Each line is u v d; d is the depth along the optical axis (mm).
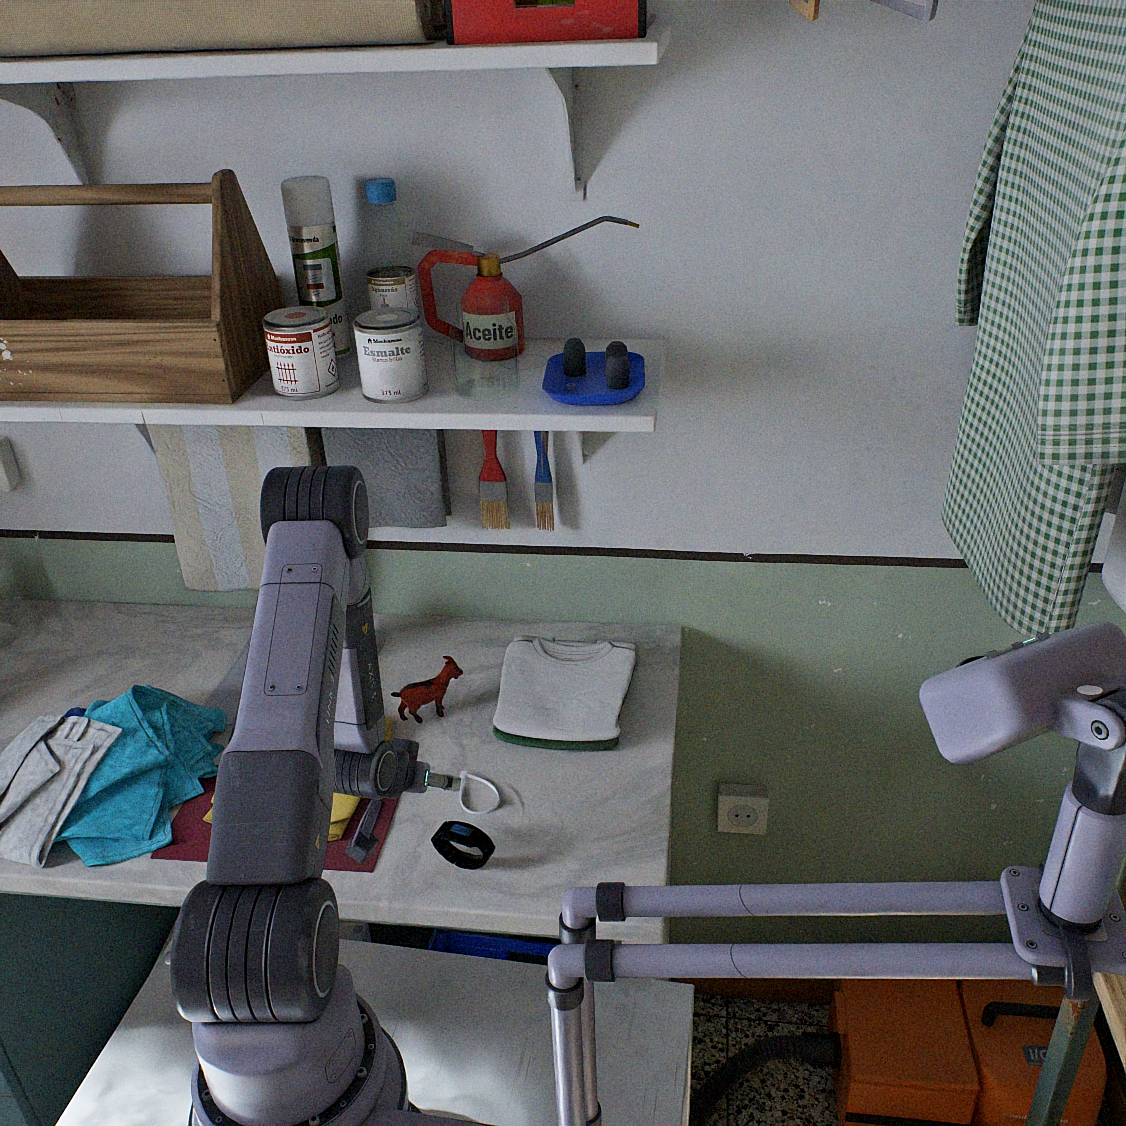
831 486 1548
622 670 1536
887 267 1382
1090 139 919
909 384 1456
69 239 1513
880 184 1333
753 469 1550
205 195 1282
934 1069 1733
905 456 1510
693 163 1350
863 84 1279
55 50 1143
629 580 1675
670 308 1447
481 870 1261
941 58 1254
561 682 1519
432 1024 1079
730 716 1784
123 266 1523
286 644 818
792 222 1370
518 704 1472
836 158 1325
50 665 1669
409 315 1285
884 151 1313
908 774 1795
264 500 880
